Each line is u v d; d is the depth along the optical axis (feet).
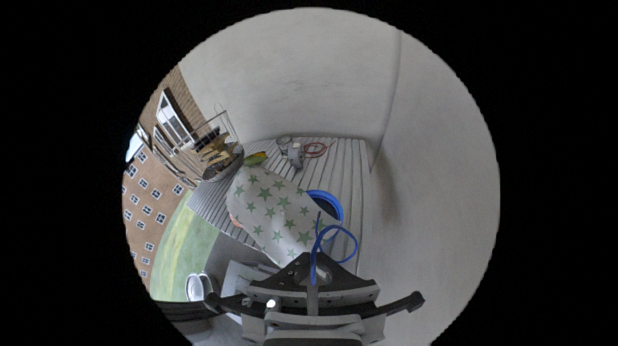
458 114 0.235
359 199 1.145
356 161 1.501
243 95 1.734
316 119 2.056
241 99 1.824
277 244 0.946
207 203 1.472
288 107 1.932
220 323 1.769
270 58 1.043
